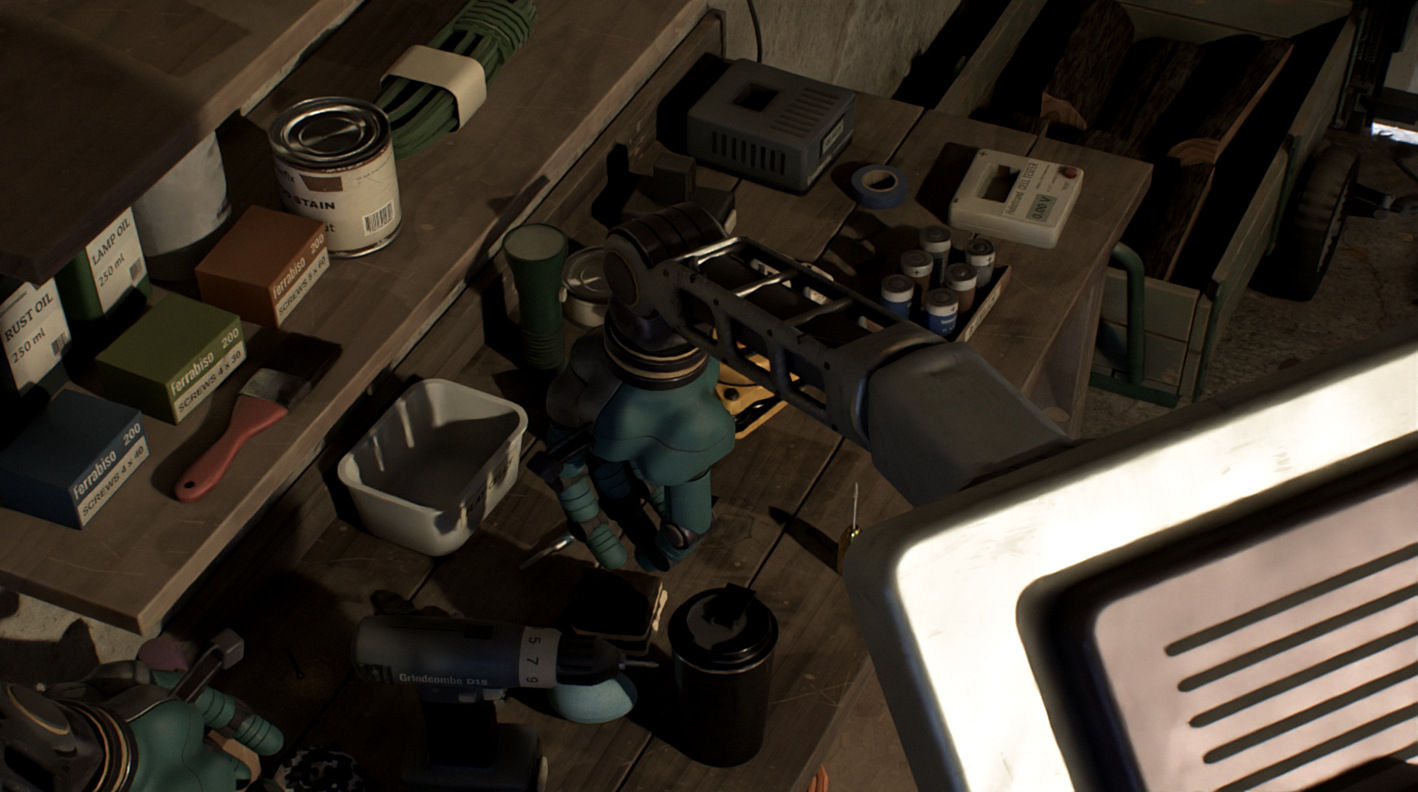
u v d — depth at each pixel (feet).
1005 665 2.580
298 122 5.682
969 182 8.418
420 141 6.006
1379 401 2.755
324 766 6.479
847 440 7.568
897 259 8.256
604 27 6.509
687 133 8.563
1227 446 2.683
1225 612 2.600
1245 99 11.443
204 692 5.769
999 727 2.576
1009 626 2.582
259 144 6.107
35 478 4.986
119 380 5.284
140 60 4.607
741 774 6.561
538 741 6.479
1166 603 2.574
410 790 6.355
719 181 8.596
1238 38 12.201
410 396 7.342
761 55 8.874
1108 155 8.702
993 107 12.098
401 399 7.322
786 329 5.041
